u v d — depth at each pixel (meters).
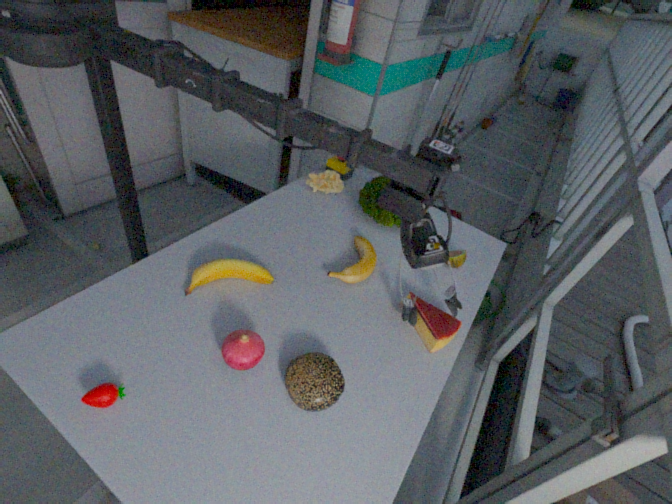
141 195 2.003
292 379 0.548
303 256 0.814
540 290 1.370
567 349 1.792
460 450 1.187
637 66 2.189
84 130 1.625
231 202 2.127
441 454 1.272
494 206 2.796
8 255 1.521
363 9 1.278
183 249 0.752
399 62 1.427
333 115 1.553
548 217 2.074
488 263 0.943
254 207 0.914
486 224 2.560
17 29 0.508
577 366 1.479
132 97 1.725
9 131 1.572
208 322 0.632
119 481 0.438
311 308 0.705
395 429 0.558
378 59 1.334
